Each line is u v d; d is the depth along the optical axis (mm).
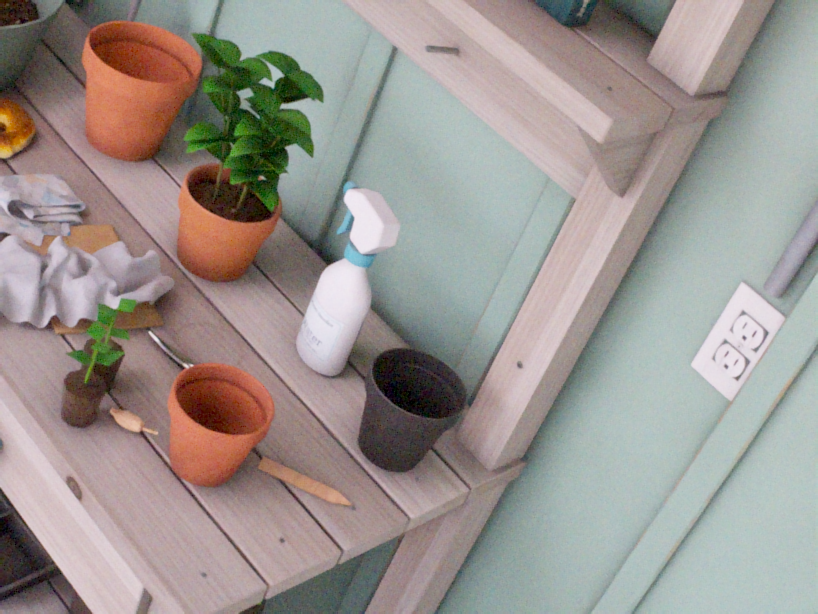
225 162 1476
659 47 1221
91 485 1279
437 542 1586
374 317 1643
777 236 1275
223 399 1357
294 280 1644
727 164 1295
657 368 1409
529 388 1429
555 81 1139
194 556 1257
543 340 1400
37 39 1699
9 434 1370
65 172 1649
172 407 1281
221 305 1558
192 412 1352
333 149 1664
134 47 1734
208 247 1546
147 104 1645
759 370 1308
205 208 1549
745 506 1370
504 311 1526
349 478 1412
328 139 1684
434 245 1597
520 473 1583
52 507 1340
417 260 1622
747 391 1323
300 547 1313
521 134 1403
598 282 1347
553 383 1449
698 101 1205
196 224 1527
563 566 1568
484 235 1538
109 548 1277
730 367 1336
